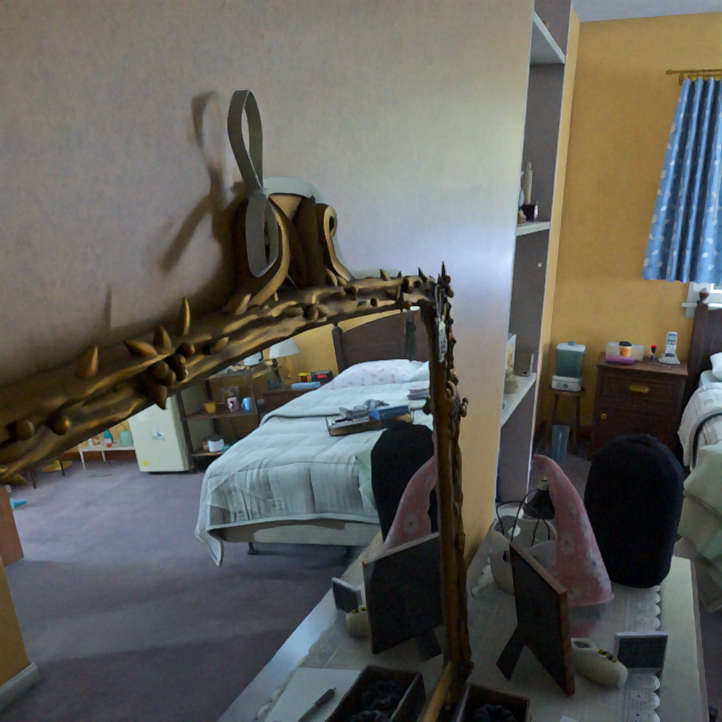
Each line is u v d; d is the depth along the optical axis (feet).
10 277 1.209
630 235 13.822
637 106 13.291
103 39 1.339
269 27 1.869
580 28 13.412
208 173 1.697
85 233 1.355
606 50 13.308
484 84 4.025
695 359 13.587
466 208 3.982
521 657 3.935
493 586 4.646
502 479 7.889
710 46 12.603
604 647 4.041
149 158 1.497
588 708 3.553
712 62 12.641
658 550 4.536
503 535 4.461
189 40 1.572
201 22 1.604
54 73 1.243
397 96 2.789
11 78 1.164
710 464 8.331
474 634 4.131
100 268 1.403
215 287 1.781
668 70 12.444
